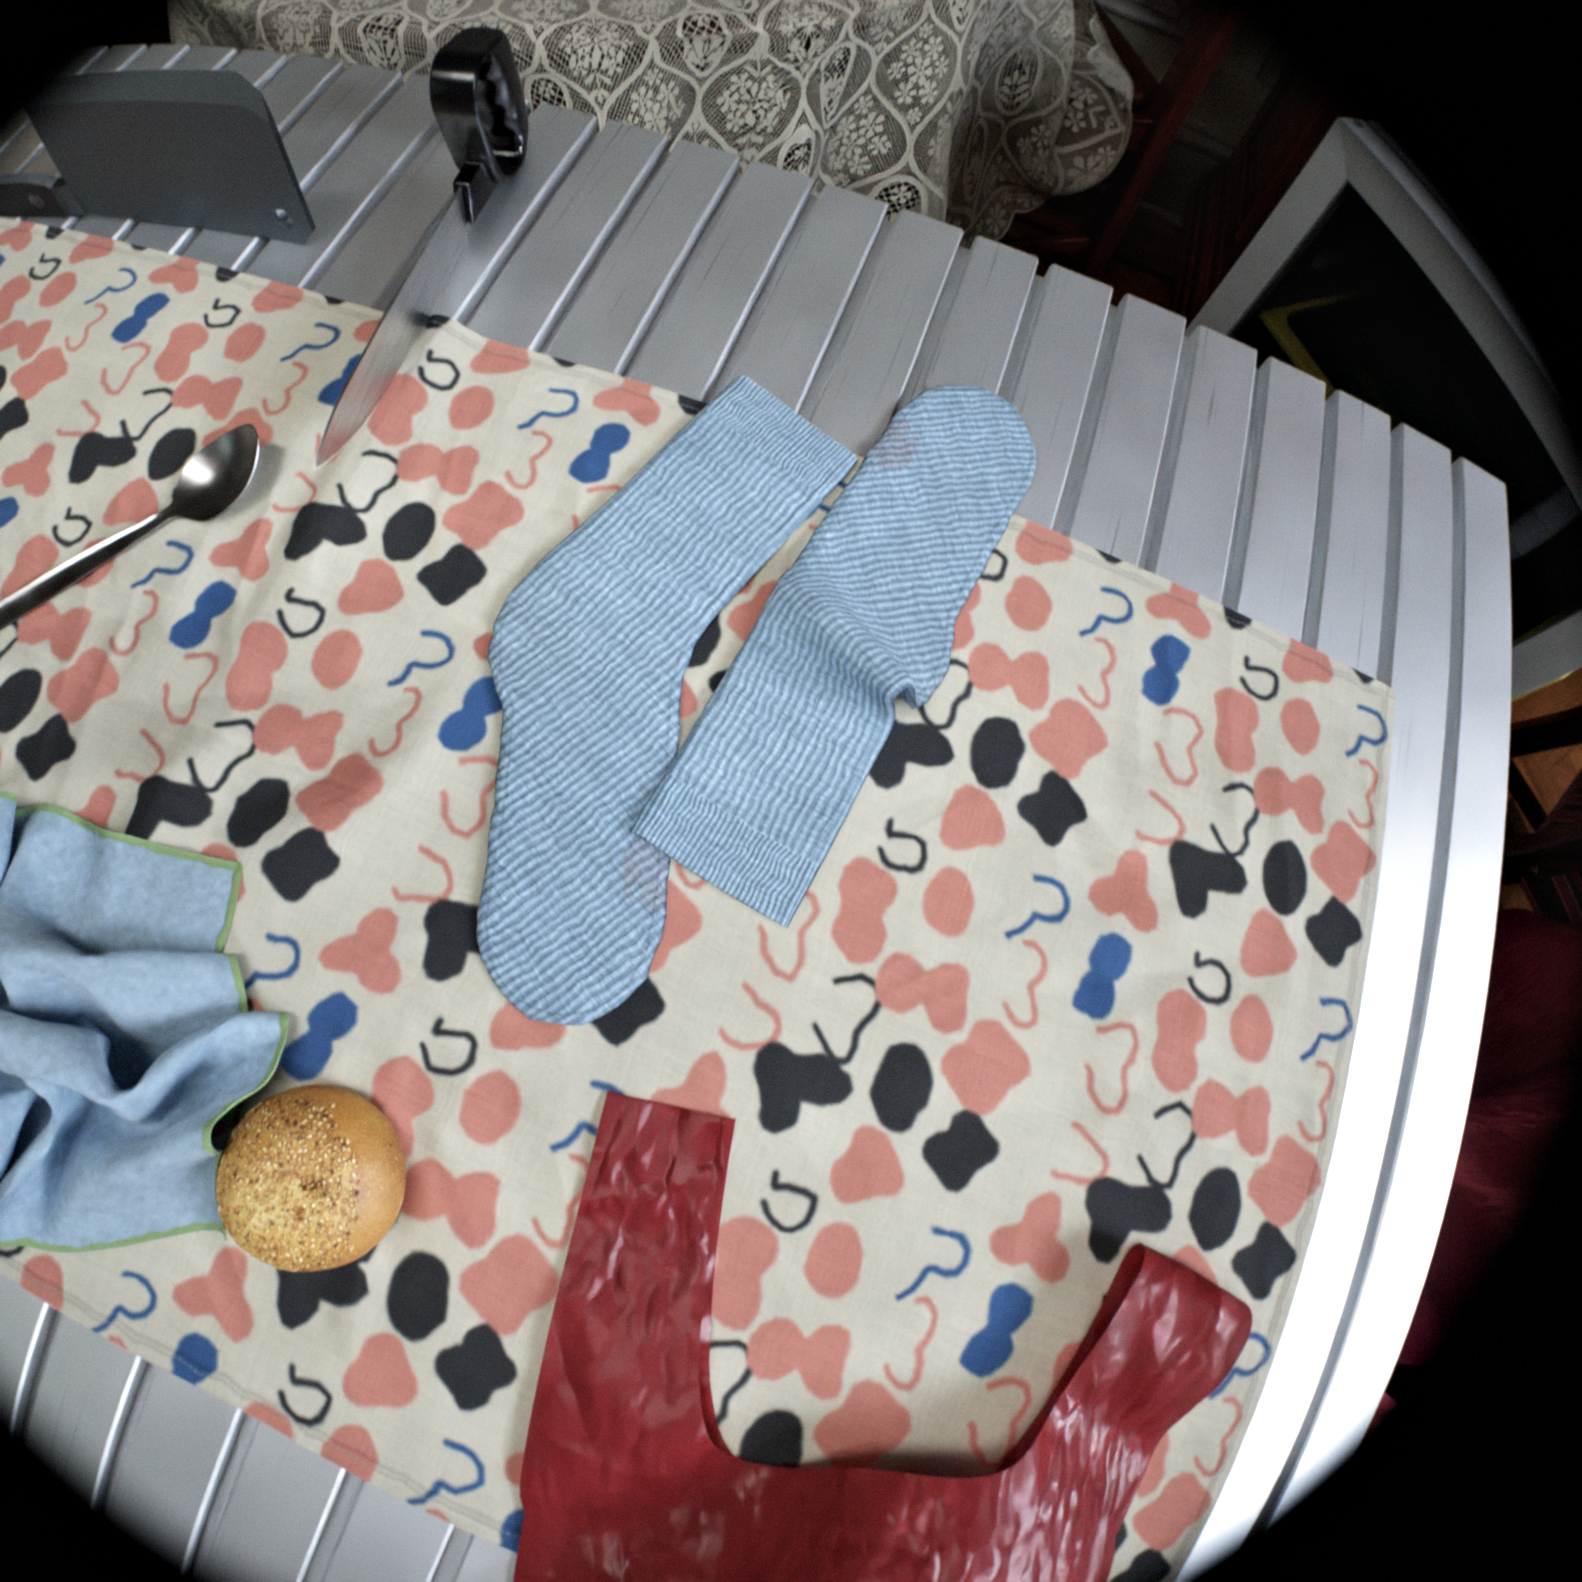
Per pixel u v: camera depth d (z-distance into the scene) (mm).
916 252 472
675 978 355
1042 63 971
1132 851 378
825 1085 345
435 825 368
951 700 394
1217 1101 348
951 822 378
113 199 446
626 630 392
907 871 371
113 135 395
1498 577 433
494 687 386
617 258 461
